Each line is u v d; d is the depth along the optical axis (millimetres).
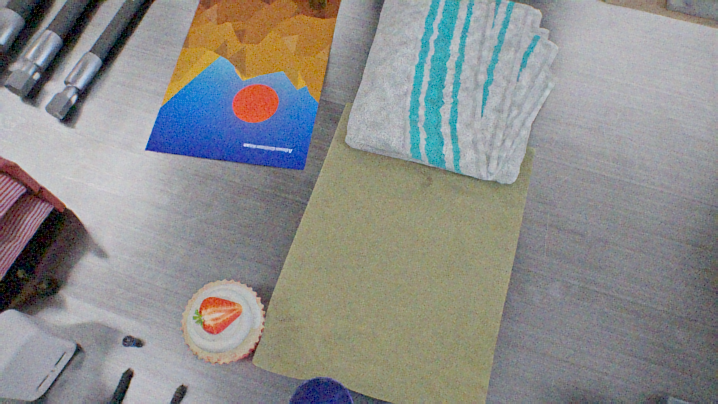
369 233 491
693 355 440
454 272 474
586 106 546
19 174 434
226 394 437
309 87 563
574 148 526
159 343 455
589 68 567
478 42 543
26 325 392
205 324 384
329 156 526
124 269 483
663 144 526
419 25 547
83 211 509
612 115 541
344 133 537
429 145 487
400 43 539
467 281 471
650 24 590
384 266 478
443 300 463
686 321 452
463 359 443
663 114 540
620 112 542
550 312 459
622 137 530
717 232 485
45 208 487
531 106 528
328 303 465
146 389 440
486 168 475
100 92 568
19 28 596
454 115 506
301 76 569
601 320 455
